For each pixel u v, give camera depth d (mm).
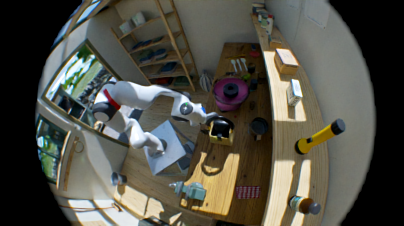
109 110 336
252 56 1173
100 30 920
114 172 1528
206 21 1252
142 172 1686
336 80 173
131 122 599
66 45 485
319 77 259
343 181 108
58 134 1226
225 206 567
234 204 562
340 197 94
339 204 86
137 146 574
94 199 1058
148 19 1264
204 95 2219
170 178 1558
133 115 2444
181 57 1564
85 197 893
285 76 361
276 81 357
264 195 545
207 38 1519
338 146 161
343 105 153
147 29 1450
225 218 526
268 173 606
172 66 1978
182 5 1050
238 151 724
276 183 213
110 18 969
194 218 1200
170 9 1113
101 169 1345
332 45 151
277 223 161
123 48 1462
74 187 749
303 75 346
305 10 210
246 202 552
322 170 184
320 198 150
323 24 150
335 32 113
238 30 1275
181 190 606
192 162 753
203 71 1898
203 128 866
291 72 348
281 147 251
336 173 143
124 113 2586
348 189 80
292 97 270
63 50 472
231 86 786
